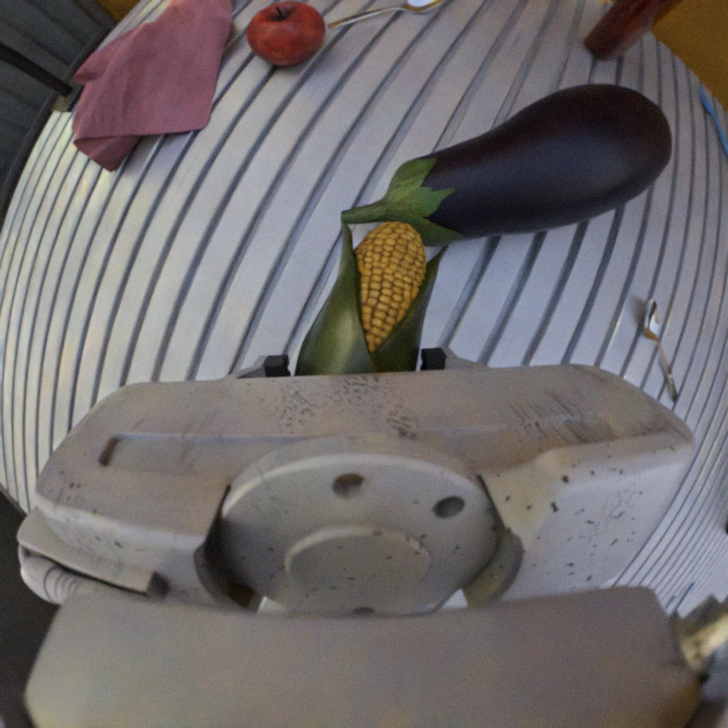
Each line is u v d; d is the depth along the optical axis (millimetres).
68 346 266
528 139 156
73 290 259
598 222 241
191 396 100
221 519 57
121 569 51
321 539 56
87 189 241
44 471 59
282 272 254
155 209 254
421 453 55
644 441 53
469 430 82
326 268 265
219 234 250
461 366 139
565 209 174
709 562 309
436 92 227
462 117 232
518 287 261
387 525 57
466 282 253
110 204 244
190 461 73
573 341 265
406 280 148
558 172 156
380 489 54
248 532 58
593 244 244
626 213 237
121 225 255
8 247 248
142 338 263
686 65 206
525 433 80
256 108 231
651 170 148
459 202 182
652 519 54
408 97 229
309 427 84
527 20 202
